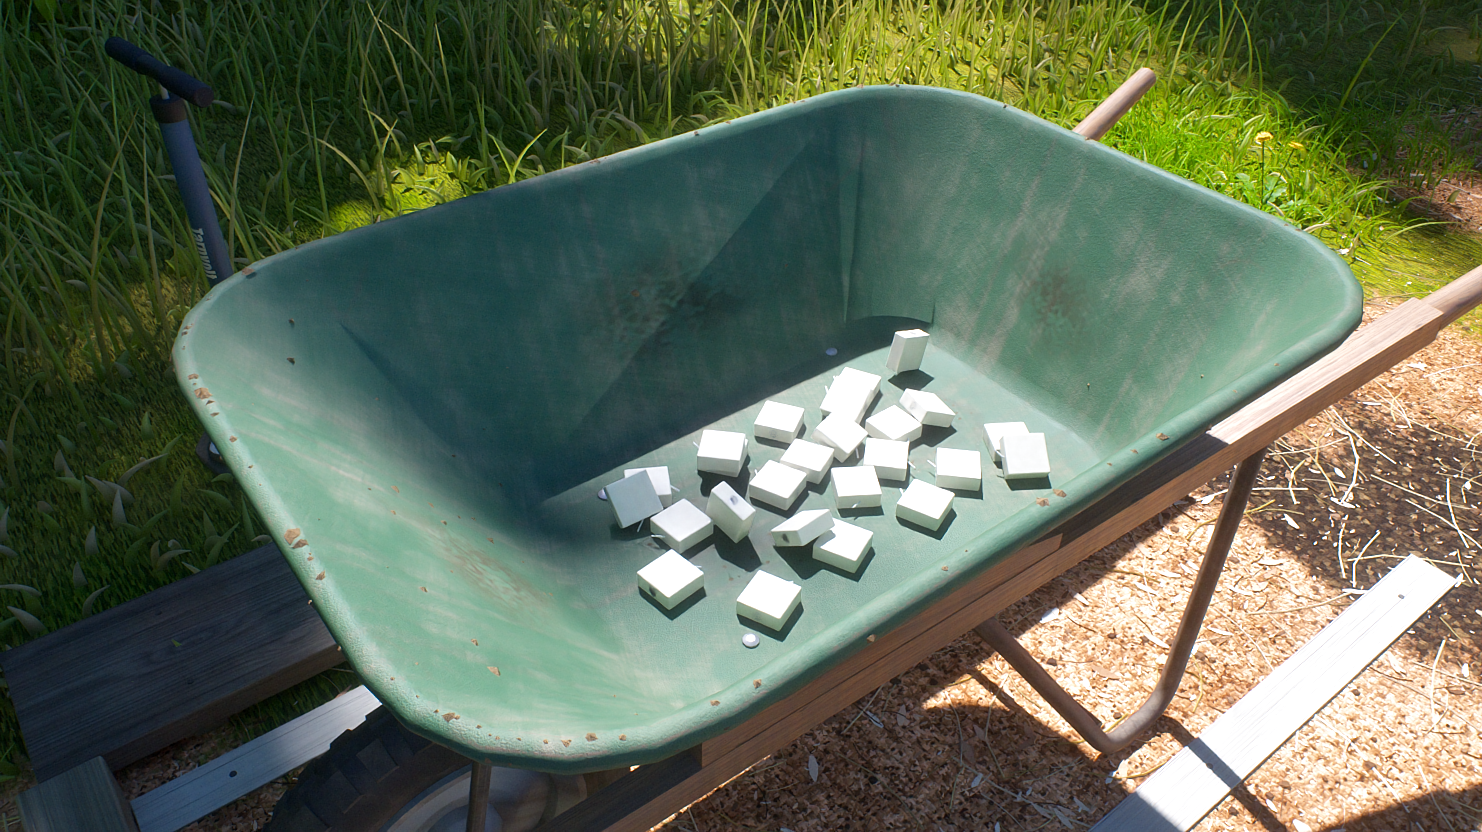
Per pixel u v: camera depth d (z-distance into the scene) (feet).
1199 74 10.218
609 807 3.361
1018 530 2.412
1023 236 4.227
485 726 1.980
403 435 3.416
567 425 3.859
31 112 9.287
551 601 3.175
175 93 4.615
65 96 9.021
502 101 9.436
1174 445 2.686
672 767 3.414
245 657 4.591
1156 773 4.425
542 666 2.640
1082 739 4.562
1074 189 4.076
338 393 3.284
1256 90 9.470
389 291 3.470
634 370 3.985
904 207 4.494
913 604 2.249
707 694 3.096
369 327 3.436
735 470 3.753
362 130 9.086
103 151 8.697
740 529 3.502
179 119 4.850
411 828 3.293
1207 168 8.886
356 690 4.675
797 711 3.470
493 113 9.268
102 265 7.366
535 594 3.125
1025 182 4.221
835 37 11.216
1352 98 10.180
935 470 3.866
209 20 10.839
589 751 1.947
